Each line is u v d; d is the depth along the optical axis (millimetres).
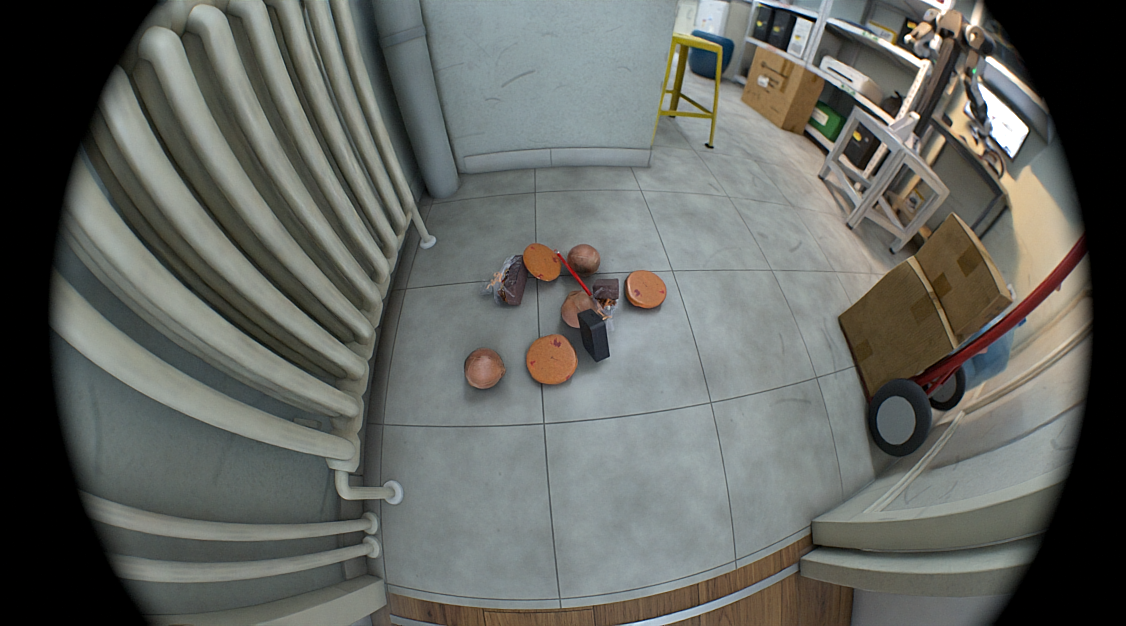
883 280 455
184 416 108
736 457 472
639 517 425
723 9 1410
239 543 121
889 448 384
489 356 495
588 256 612
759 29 1324
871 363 505
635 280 632
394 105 575
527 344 584
